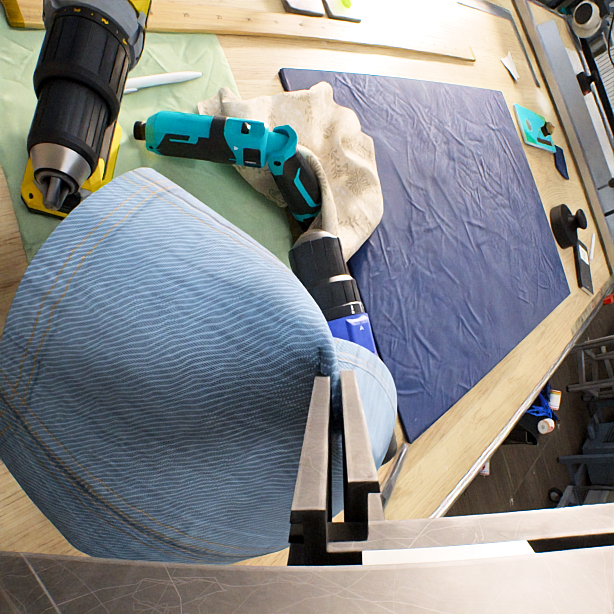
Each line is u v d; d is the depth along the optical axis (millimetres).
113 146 390
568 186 1225
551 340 936
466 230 778
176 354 140
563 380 2896
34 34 385
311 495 56
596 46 2784
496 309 791
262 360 136
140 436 149
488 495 2112
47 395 154
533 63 1277
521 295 866
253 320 139
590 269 1202
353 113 614
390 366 588
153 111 451
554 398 1695
